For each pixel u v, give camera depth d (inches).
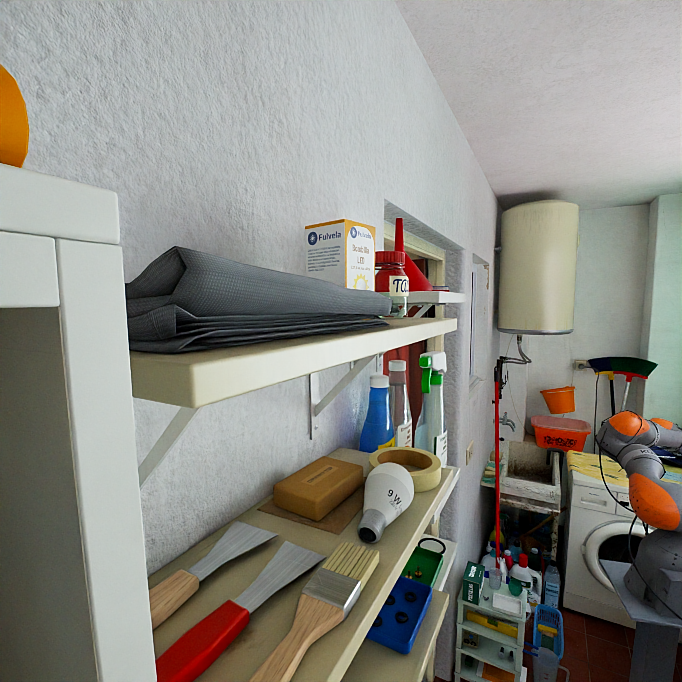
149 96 12.96
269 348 7.43
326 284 10.45
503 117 52.14
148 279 7.14
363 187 27.94
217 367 5.99
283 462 20.80
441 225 47.93
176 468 14.68
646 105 48.47
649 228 97.93
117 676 4.50
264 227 18.56
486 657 66.05
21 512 4.89
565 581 85.50
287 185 20.00
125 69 12.17
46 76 10.25
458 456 65.95
